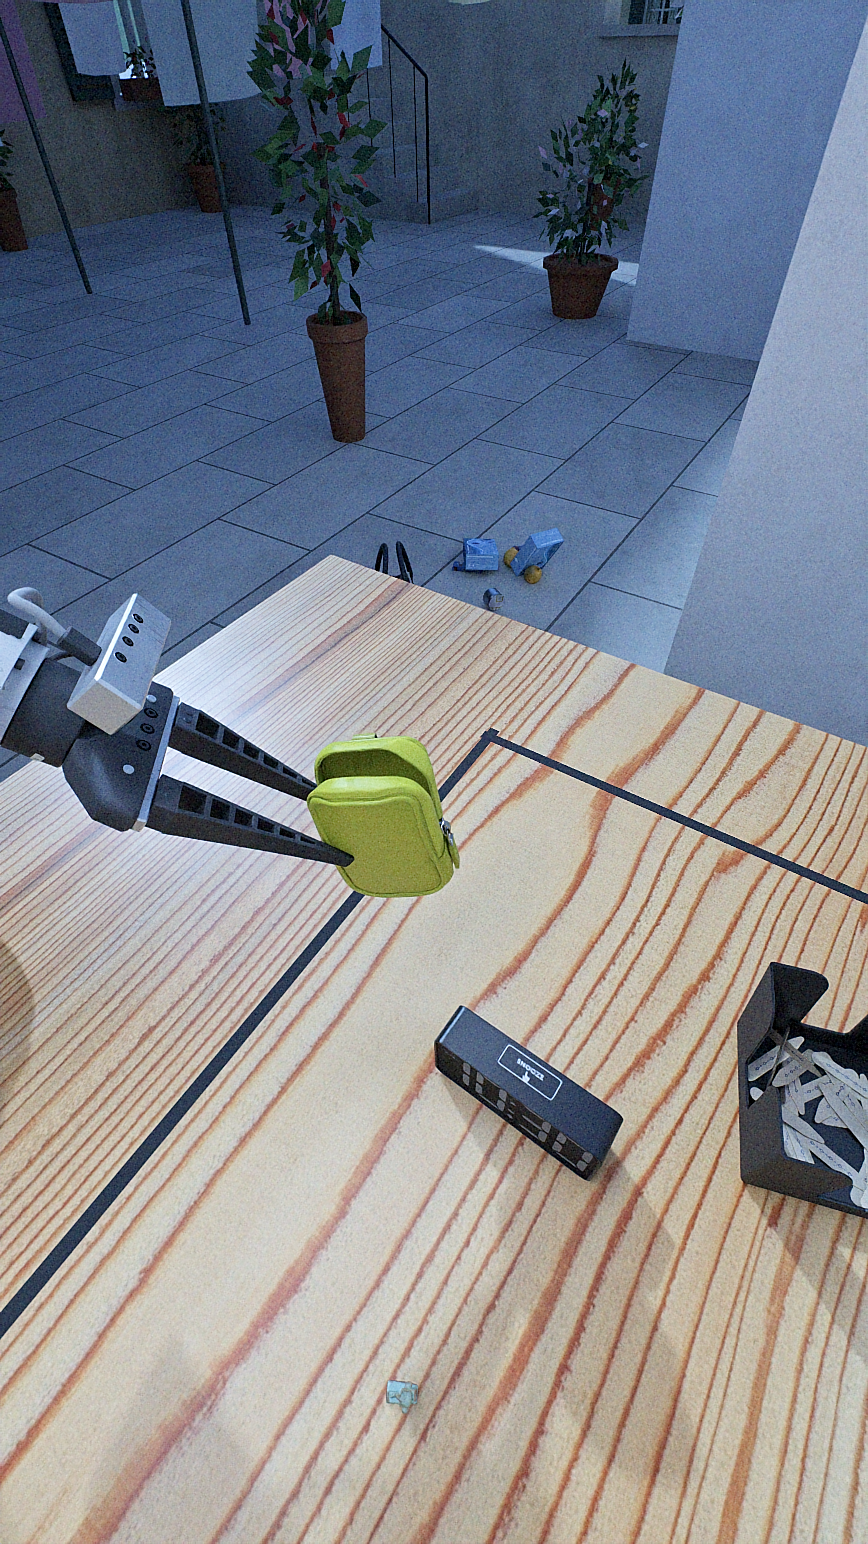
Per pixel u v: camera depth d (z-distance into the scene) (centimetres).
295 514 273.2
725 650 141.0
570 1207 50.8
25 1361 45.1
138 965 64.5
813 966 63.9
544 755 83.1
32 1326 46.3
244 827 38.5
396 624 102.0
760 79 326.3
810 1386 44.0
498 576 240.5
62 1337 45.9
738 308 388.8
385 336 438.5
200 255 611.2
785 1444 42.2
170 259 600.6
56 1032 60.1
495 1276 48.0
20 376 389.9
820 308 97.3
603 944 65.6
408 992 62.4
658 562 246.3
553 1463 41.7
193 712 42.3
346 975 63.6
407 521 268.6
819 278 95.3
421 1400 43.7
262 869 71.9
